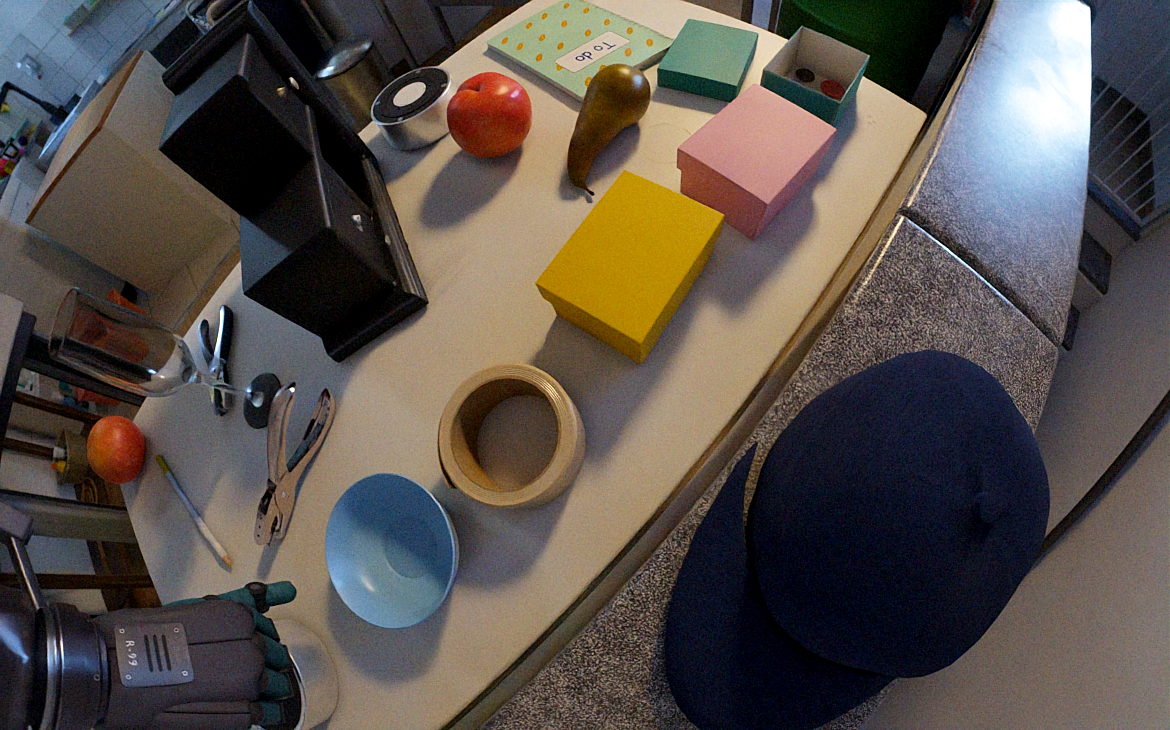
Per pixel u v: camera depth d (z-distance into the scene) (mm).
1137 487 568
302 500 340
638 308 278
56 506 531
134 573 1179
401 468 332
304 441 343
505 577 294
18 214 968
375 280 340
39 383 1232
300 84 317
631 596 224
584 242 300
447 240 391
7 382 423
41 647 84
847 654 147
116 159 1032
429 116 407
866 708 176
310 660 271
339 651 294
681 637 199
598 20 450
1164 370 603
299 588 316
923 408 149
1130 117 974
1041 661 586
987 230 242
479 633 284
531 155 405
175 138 218
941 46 1273
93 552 1010
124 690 110
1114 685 366
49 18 1217
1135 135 961
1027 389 206
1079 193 231
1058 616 623
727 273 333
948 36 1289
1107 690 373
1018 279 227
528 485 267
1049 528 844
